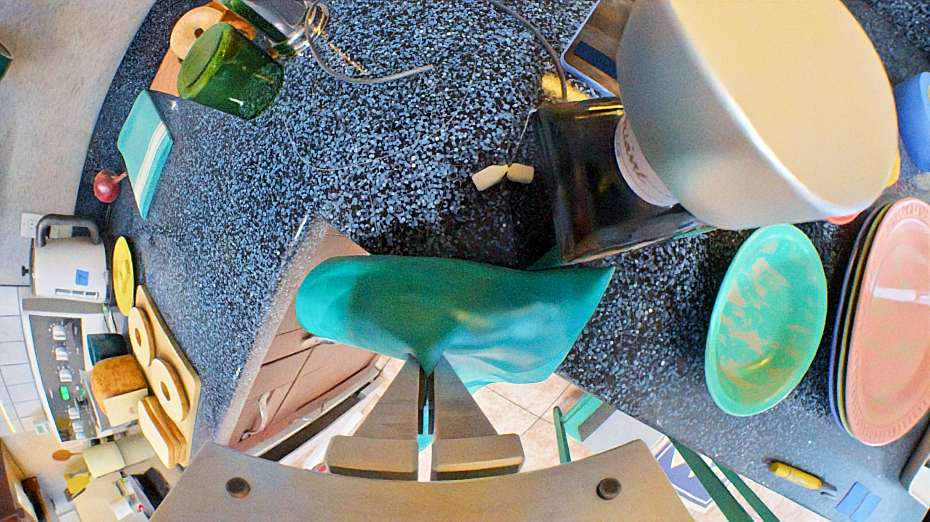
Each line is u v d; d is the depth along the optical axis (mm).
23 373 310
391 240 216
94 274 387
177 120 374
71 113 347
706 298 122
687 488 480
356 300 142
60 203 394
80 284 354
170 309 329
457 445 62
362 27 251
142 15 380
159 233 356
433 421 85
